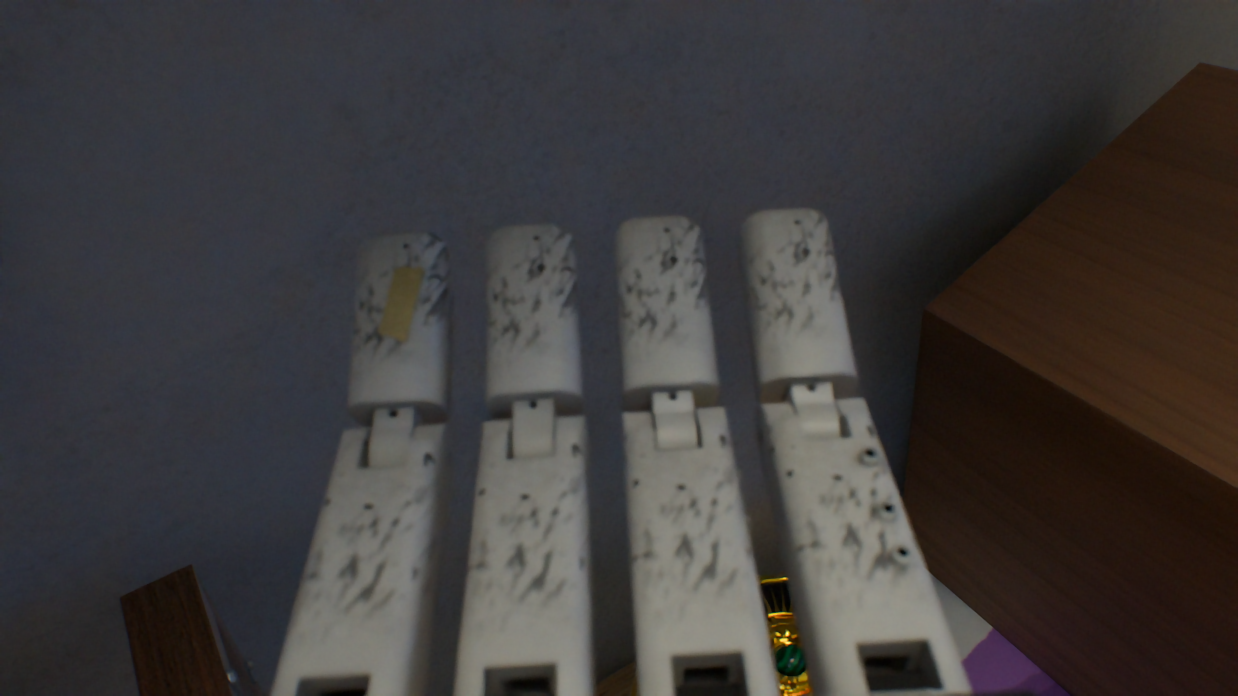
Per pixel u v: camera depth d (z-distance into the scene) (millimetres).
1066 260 357
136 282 233
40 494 245
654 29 282
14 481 240
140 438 253
